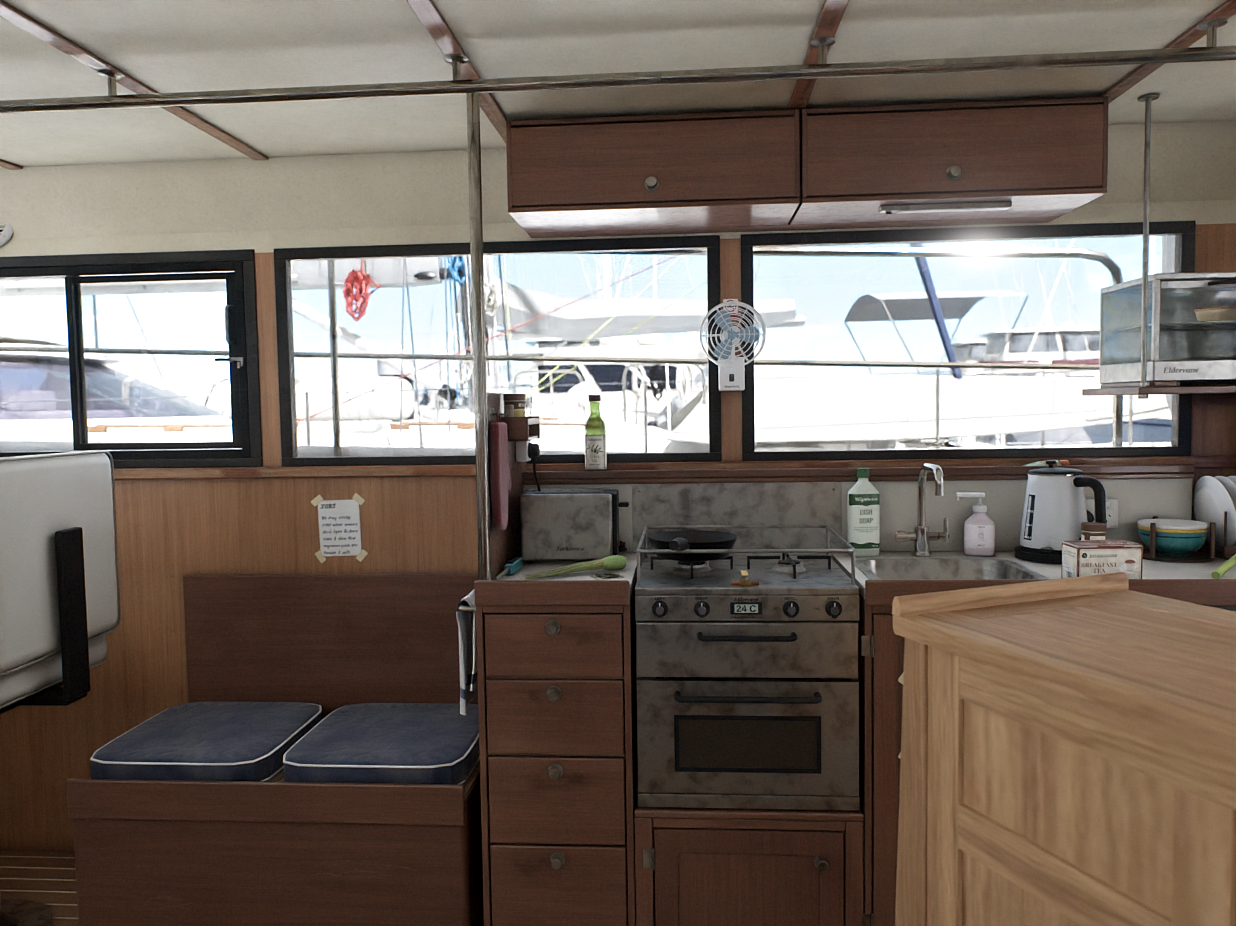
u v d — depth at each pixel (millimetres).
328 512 2638
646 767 2034
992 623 1292
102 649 2454
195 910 2157
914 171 2123
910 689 1341
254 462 2642
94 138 2311
